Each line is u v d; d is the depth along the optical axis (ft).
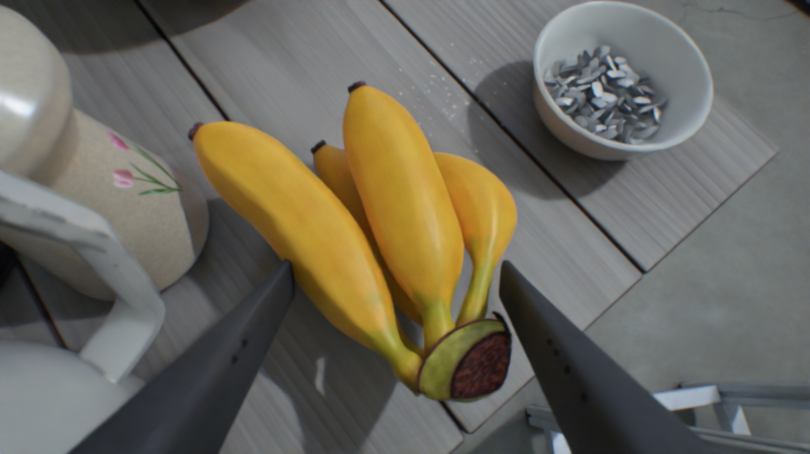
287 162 0.588
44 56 0.396
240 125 0.597
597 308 0.749
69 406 0.415
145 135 0.820
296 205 0.570
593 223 0.815
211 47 0.893
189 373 0.334
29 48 0.391
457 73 0.898
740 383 2.913
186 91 0.856
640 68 0.859
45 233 0.311
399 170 0.574
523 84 0.897
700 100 0.755
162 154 0.809
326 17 0.931
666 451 0.263
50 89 0.390
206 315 0.717
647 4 4.833
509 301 0.540
